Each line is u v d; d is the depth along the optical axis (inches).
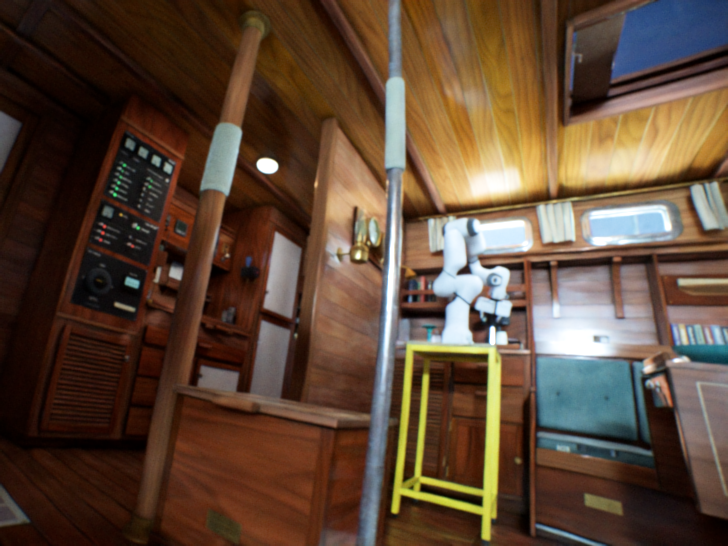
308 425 30.86
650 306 77.90
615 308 81.28
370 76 68.57
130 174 84.47
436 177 96.05
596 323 83.44
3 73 83.27
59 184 94.27
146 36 70.64
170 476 38.66
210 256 50.08
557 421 76.01
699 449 33.98
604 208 83.87
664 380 39.46
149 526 39.49
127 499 50.26
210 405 38.44
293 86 77.29
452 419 80.48
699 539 46.81
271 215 126.43
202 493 35.27
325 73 72.24
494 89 65.97
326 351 73.82
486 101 69.08
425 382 77.97
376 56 65.75
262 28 62.86
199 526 34.13
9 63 82.05
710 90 56.23
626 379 69.94
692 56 58.15
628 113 63.32
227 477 34.11
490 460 54.30
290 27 63.66
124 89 86.69
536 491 58.62
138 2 63.31
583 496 54.68
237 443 34.73
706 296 72.48
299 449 30.60
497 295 80.90
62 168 95.01
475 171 89.91
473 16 54.11
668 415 43.79
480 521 61.71
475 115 73.17
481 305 83.31
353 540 31.42
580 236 86.27
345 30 60.30
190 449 38.16
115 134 81.80
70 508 43.06
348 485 30.97
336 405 75.98
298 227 139.05
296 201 123.77
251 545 30.11
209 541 32.84
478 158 85.20
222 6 61.85
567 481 56.50
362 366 86.86
